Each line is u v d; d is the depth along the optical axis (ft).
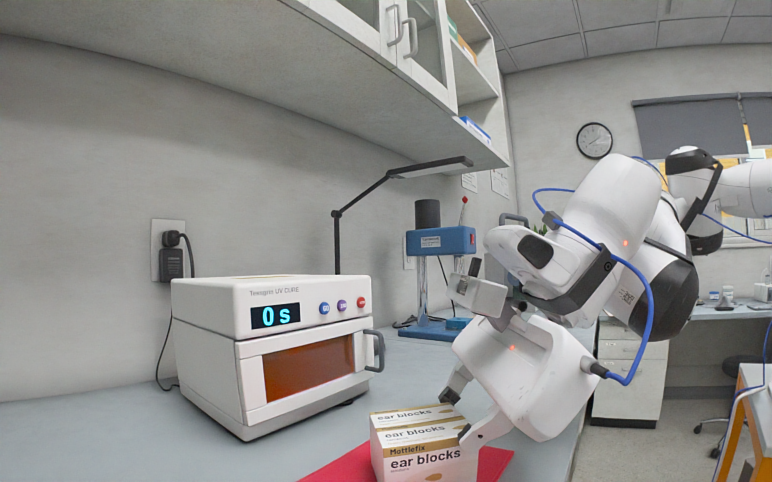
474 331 1.169
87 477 0.656
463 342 1.179
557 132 7.978
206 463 0.923
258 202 2.398
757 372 1.225
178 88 1.827
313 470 0.962
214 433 1.147
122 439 0.945
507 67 8.339
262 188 2.428
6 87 0.899
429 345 2.708
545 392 0.630
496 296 0.803
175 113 1.829
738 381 1.395
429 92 2.430
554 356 0.660
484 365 0.932
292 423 1.266
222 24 1.423
